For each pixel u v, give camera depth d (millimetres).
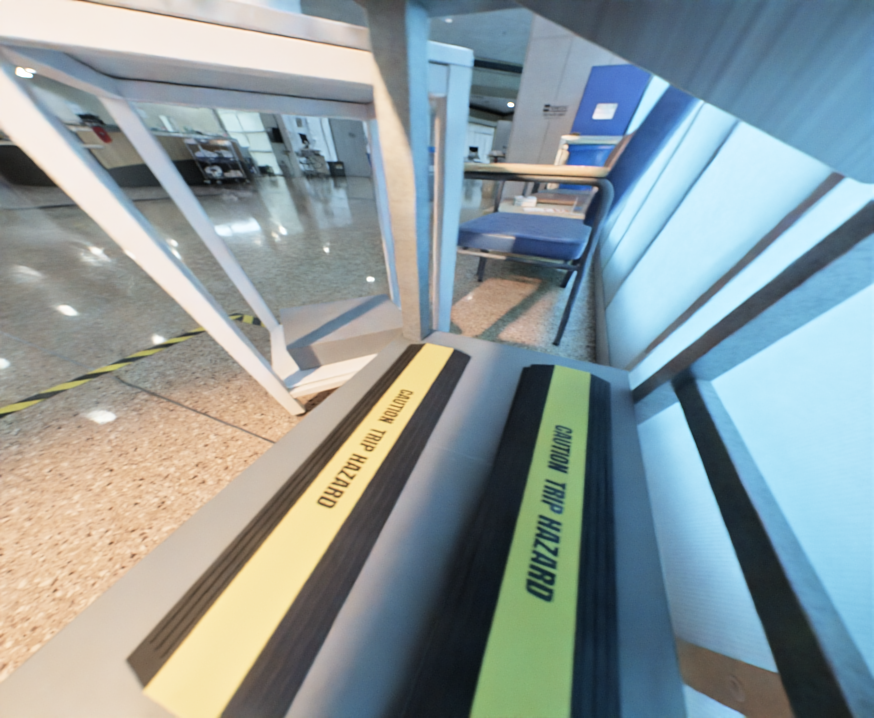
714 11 160
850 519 201
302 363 633
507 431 348
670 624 217
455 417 387
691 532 322
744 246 439
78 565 433
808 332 286
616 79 2873
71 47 206
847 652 151
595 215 677
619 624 217
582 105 3104
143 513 498
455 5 225
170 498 521
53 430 639
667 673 196
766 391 305
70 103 6704
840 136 178
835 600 191
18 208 2958
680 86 185
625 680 193
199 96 432
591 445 322
